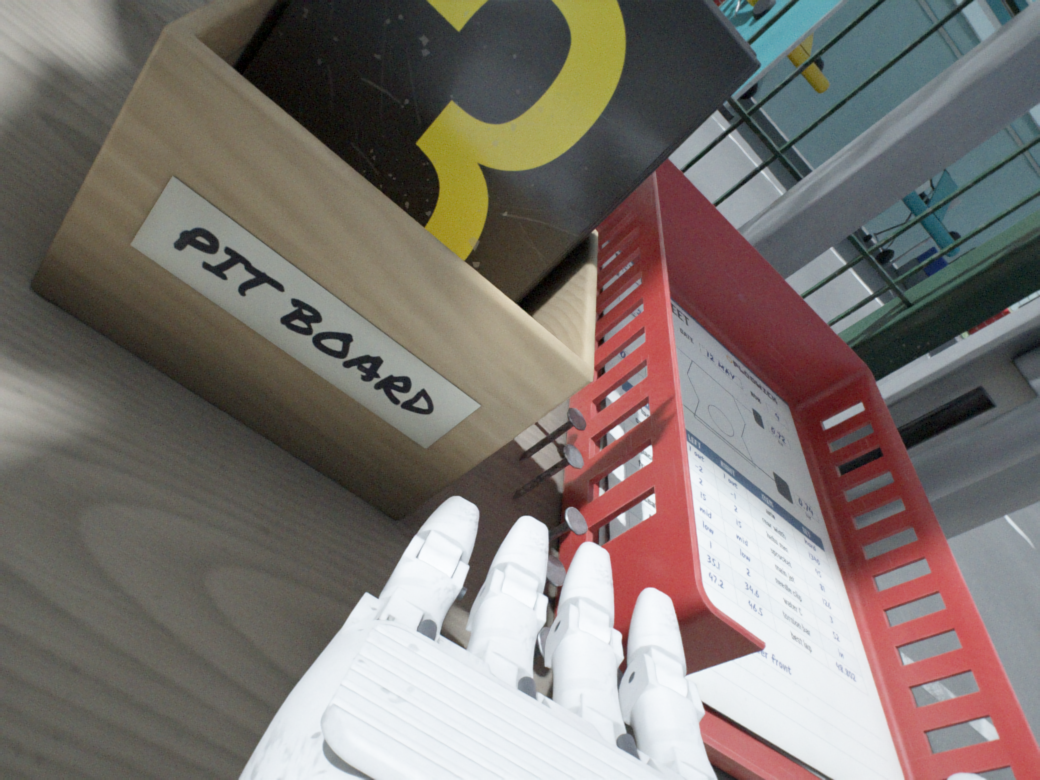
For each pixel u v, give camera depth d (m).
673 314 0.489
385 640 0.088
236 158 0.154
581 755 0.088
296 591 0.189
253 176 0.156
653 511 0.326
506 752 0.079
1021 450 0.598
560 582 0.212
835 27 9.226
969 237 0.712
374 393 0.192
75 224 0.169
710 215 0.486
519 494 0.269
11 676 0.138
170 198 0.161
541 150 0.204
